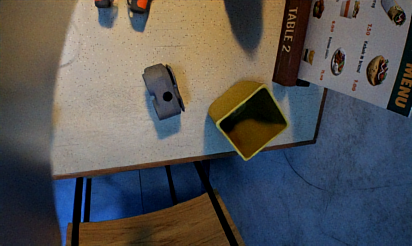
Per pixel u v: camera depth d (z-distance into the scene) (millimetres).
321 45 340
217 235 552
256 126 394
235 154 463
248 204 881
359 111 415
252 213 856
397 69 236
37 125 51
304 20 355
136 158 408
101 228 580
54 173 378
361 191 422
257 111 410
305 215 582
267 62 407
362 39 275
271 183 721
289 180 635
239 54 388
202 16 350
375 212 394
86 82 340
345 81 304
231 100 343
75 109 350
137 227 592
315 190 543
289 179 635
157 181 1337
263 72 412
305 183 575
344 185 461
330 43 324
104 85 349
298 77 391
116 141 386
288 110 458
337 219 482
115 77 349
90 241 545
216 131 431
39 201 52
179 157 431
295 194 615
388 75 247
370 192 403
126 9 319
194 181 1408
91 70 336
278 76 403
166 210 632
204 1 342
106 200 1293
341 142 461
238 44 381
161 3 328
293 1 356
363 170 416
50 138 60
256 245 845
